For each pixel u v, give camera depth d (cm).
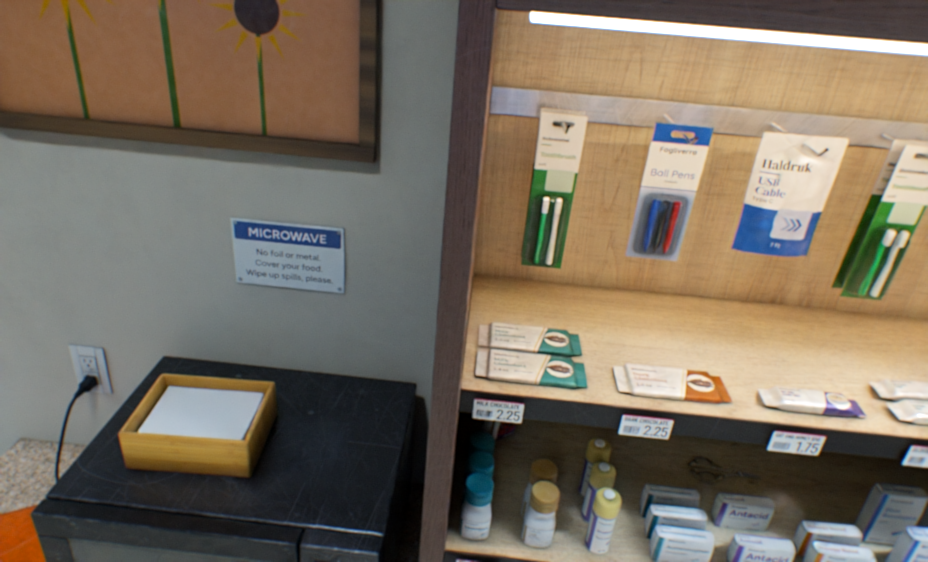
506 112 96.0
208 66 99.3
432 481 75.1
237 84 100.2
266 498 93.7
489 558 94.3
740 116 93.5
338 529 89.9
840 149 83.9
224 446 94.2
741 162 97.5
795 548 98.7
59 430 138.9
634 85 93.7
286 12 94.7
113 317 123.9
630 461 114.3
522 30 91.5
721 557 97.2
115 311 123.2
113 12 96.8
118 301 122.1
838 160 84.6
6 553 113.0
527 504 99.1
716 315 102.8
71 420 137.2
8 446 142.4
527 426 120.8
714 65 91.5
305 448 103.3
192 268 117.4
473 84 54.0
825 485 112.3
